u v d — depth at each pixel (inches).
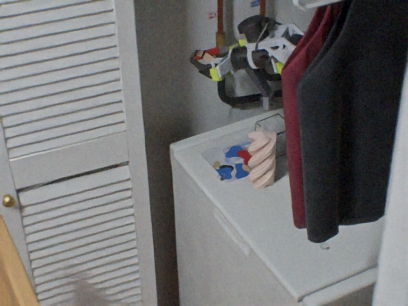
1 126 74.95
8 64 72.00
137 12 82.36
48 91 75.01
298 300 70.75
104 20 73.16
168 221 100.26
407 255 19.38
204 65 79.36
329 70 52.22
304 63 53.75
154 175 95.12
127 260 90.92
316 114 54.03
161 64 87.17
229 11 87.79
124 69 76.52
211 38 88.54
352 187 60.20
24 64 72.98
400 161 18.35
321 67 52.10
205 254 88.86
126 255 90.24
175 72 88.63
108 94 77.96
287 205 79.74
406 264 19.53
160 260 103.27
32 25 71.20
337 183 58.64
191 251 92.73
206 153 86.51
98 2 72.26
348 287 71.10
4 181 78.40
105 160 81.58
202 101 92.65
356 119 56.21
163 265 104.03
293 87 54.68
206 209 84.43
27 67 73.09
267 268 73.87
